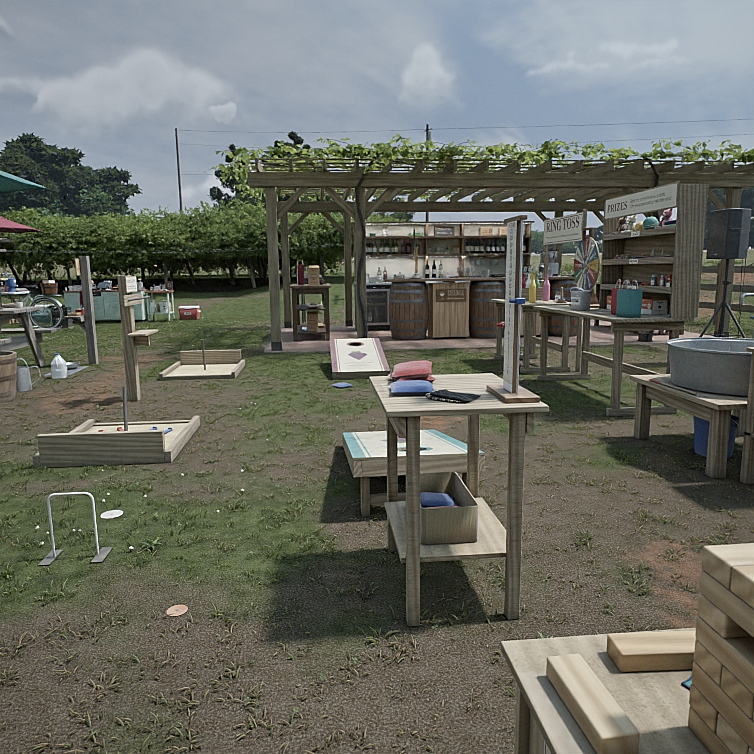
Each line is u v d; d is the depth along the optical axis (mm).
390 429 2348
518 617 1956
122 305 5216
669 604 2035
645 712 971
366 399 5329
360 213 8396
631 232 4955
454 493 2362
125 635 1897
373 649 1812
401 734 1477
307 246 17160
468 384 2178
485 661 1750
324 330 10139
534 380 6138
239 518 2787
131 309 5254
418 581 1901
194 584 2199
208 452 3815
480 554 1949
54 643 1851
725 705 849
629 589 2130
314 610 2024
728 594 836
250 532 2636
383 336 10348
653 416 4600
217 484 3238
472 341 9478
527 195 11731
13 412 4989
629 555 2384
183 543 2518
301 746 1445
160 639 1874
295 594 2126
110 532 2653
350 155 7961
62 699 1615
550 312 5977
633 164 8659
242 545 2512
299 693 1627
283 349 8779
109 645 1847
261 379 6381
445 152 7998
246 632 1905
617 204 5171
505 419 4538
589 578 2211
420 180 8418
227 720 1532
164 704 1592
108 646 1842
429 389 1983
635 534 2571
